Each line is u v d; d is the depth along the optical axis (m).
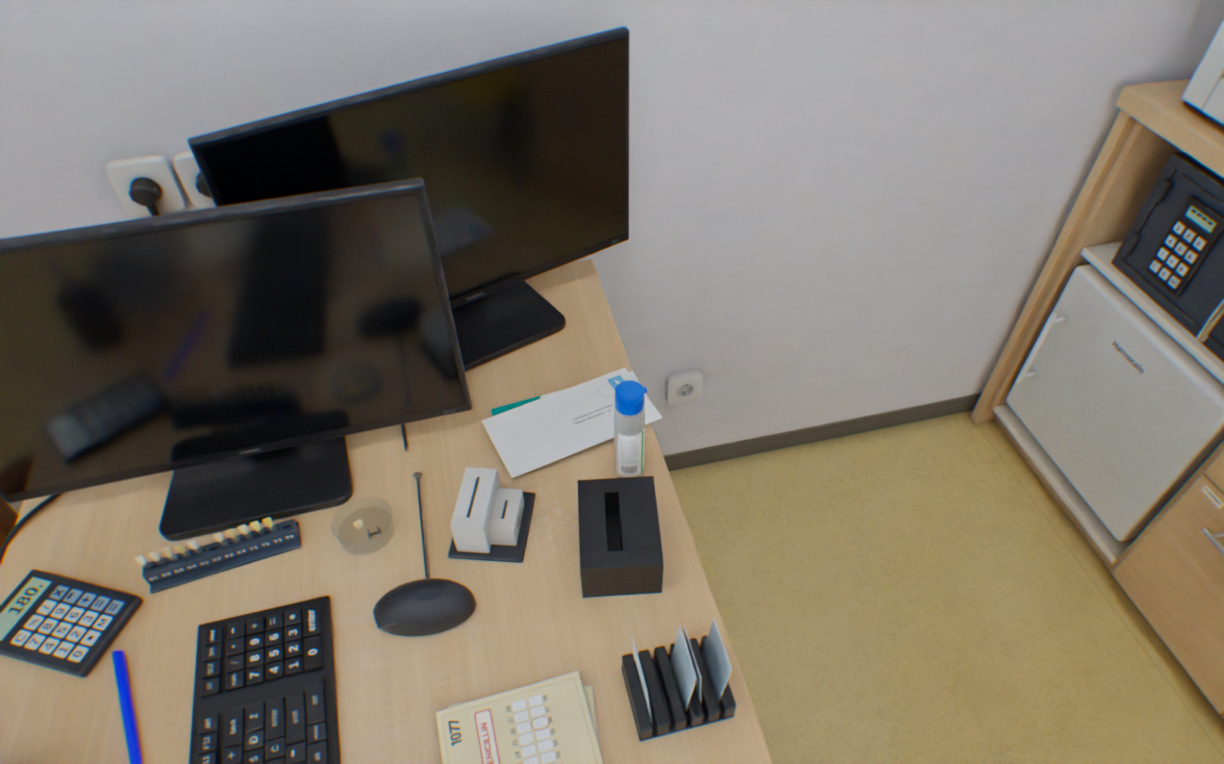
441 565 0.875
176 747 0.732
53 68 0.955
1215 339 1.357
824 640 1.597
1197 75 1.263
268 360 0.843
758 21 1.143
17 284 0.701
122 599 0.825
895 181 1.431
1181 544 1.440
